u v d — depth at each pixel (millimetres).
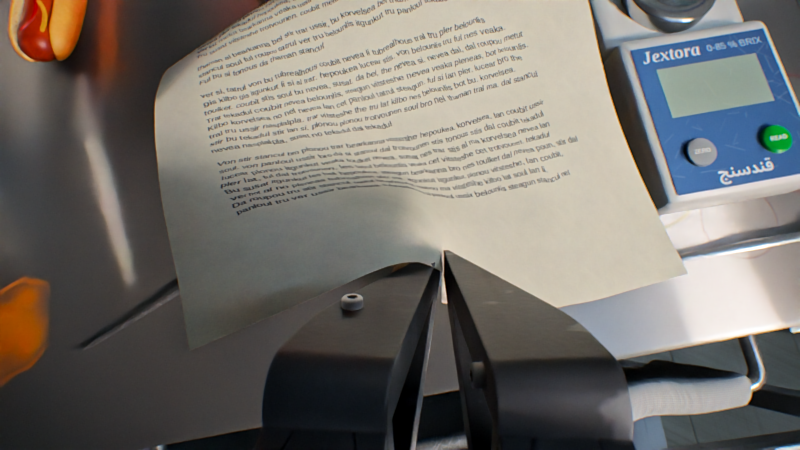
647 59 297
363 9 218
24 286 307
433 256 131
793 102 289
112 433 284
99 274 308
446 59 220
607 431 66
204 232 143
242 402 288
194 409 287
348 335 80
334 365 71
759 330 294
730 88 291
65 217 318
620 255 198
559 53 225
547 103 221
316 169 183
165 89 213
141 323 300
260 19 225
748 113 287
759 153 281
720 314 297
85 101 340
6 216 319
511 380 68
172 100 206
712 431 1063
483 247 178
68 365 294
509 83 221
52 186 324
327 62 217
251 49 218
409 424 101
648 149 287
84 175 326
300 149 194
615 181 216
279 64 215
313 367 71
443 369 291
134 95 341
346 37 219
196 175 173
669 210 287
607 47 319
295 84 213
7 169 328
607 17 322
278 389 70
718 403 340
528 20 222
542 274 181
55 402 289
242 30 224
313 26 219
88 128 335
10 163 329
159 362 294
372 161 197
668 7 306
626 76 298
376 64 218
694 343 293
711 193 276
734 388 341
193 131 193
